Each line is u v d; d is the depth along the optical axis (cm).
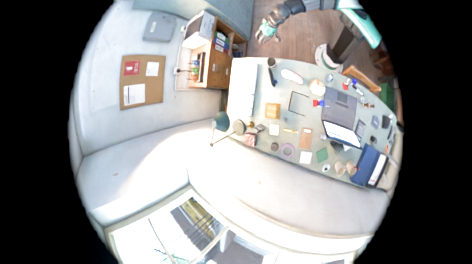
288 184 56.9
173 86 104.6
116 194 18.0
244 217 39.1
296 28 89.2
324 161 56.5
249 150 95.1
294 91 63.3
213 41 94.3
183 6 48.8
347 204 25.7
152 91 81.4
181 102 122.0
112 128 45.0
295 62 56.9
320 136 54.4
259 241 34.2
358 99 30.2
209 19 69.8
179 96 116.6
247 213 37.0
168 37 66.3
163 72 85.3
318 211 32.8
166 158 63.7
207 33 77.5
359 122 31.8
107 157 31.2
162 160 60.3
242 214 39.3
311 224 27.0
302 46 95.6
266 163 78.4
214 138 108.7
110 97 36.7
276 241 30.5
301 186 54.0
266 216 34.2
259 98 80.9
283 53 116.2
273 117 68.6
